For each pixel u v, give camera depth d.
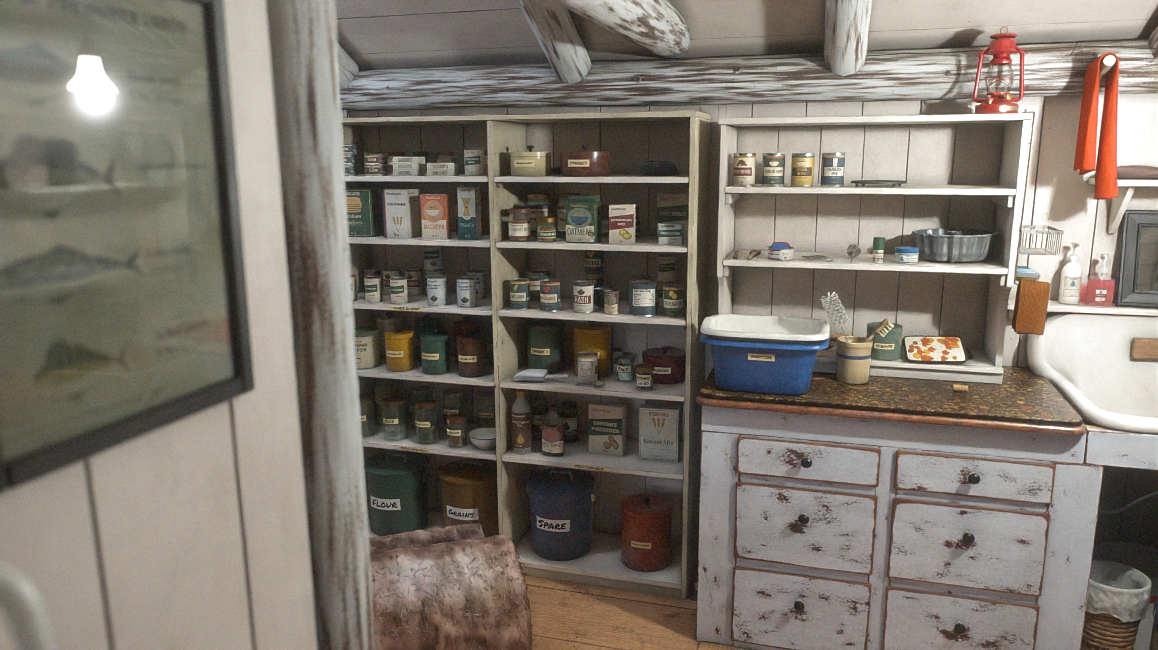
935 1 2.669
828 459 2.663
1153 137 2.772
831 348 3.071
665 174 3.048
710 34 2.987
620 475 3.563
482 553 2.612
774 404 2.651
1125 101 2.775
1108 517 3.045
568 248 3.059
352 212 3.342
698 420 3.263
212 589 0.862
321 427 1.009
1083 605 2.541
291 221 0.953
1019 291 2.682
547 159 3.096
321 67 0.945
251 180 0.885
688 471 3.094
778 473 2.719
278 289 0.938
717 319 2.893
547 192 3.407
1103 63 2.536
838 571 2.739
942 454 2.566
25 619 0.449
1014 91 2.769
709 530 2.840
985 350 2.987
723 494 2.800
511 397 3.382
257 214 0.897
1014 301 2.932
